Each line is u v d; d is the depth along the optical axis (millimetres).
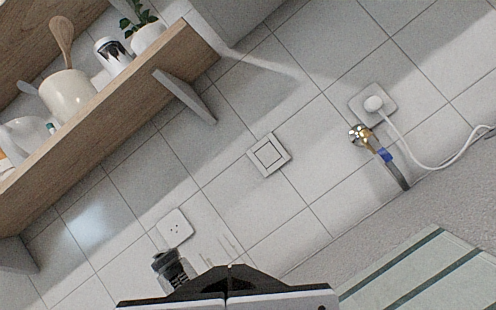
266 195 809
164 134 872
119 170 900
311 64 791
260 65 818
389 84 751
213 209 838
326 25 785
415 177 735
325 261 666
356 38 769
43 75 961
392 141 747
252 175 818
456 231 410
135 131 881
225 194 832
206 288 161
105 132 777
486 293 275
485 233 362
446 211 483
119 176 900
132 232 888
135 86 690
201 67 813
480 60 711
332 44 781
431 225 456
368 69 762
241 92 828
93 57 925
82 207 924
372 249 549
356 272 509
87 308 914
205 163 846
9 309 972
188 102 753
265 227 808
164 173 870
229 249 827
